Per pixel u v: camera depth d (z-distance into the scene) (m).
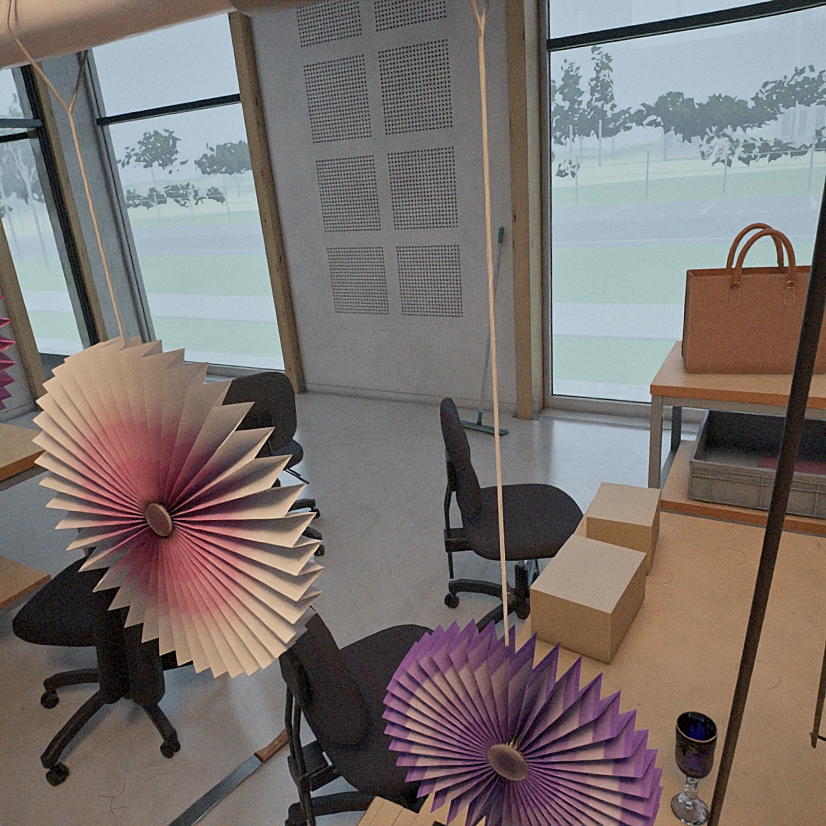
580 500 3.347
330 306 5.037
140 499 0.398
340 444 4.306
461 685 0.319
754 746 1.040
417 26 4.012
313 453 4.204
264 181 4.828
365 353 5.025
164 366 0.355
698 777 0.900
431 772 0.349
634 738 0.290
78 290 5.910
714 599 1.386
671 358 1.888
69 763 2.062
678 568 1.497
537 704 0.303
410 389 4.934
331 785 1.912
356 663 1.675
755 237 1.587
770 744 1.041
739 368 1.708
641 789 0.283
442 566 2.898
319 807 1.708
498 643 0.302
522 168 3.895
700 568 1.491
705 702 1.132
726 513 1.719
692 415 4.140
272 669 2.387
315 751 1.507
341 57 4.317
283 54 4.514
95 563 0.447
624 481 3.501
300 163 4.739
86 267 5.869
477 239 4.277
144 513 0.403
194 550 0.388
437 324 4.632
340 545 3.134
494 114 3.965
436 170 4.269
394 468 3.888
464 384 4.689
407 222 4.481
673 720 1.103
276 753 2.036
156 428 0.369
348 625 2.579
